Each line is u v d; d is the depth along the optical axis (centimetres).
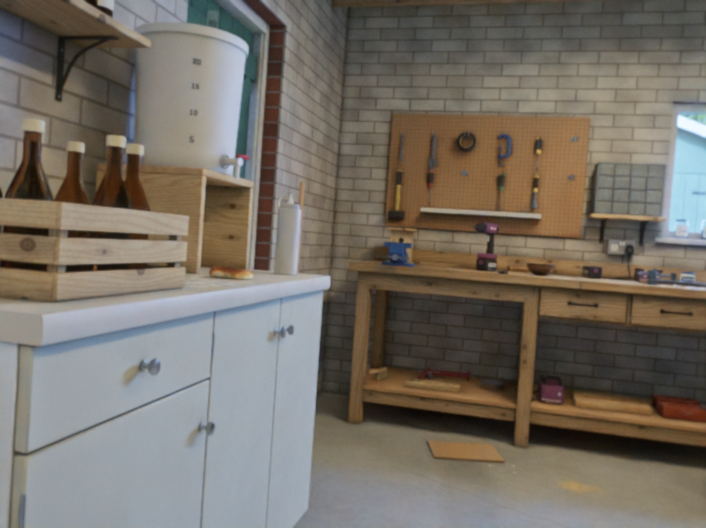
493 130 391.4
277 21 306.6
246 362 144.1
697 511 261.2
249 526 153.6
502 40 391.7
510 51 390.6
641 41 372.6
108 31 153.1
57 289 88.7
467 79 397.1
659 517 252.4
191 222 167.1
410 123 403.9
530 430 363.4
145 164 174.4
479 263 352.7
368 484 265.4
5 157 146.3
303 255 363.6
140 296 104.9
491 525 234.2
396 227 408.9
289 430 177.8
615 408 331.8
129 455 100.7
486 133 392.5
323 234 399.2
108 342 93.1
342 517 232.1
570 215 381.0
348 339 417.4
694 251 366.8
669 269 367.1
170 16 209.5
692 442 312.5
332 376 420.4
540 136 384.7
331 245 419.0
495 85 393.0
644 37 372.1
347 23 415.4
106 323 89.2
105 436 94.1
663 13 369.5
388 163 409.8
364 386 351.4
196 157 173.6
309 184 364.5
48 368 81.2
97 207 95.9
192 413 120.4
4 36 143.4
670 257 370.0
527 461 309.0
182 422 116.9
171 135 171.6
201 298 116.5
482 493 264.3
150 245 110.8
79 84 168.9
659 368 372.0
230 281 150.3
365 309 349.8
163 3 204.9
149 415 105.6
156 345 106.1
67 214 89.5
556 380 353.5
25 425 78.5
